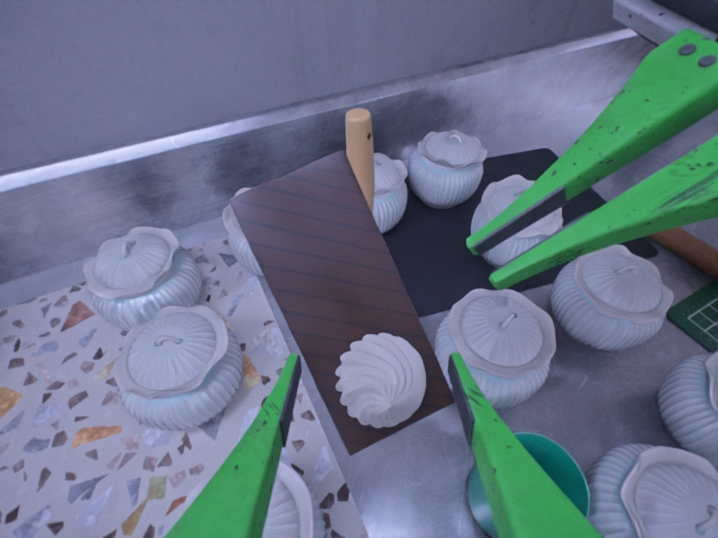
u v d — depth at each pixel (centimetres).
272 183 15.2
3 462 43.4
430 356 16.3
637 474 33.8
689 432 40.7
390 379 13.9
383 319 16.0
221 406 42.8
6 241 55.5
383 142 75.8
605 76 94.2
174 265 50.1
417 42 67.0
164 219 65.0
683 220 11.8
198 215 67.6
